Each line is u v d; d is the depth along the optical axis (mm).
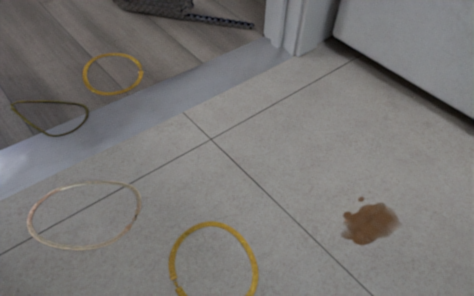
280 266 586
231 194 666
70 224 616
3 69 852
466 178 715
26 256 579
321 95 850
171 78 861
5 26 956
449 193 691
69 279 559
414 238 629
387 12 787
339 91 861
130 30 974
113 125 753
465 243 628
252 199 662
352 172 712
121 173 685
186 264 581
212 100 822
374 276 584
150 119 771
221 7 1069
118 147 724
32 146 709
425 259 606
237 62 905
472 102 740
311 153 737
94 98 807
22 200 640
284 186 683
